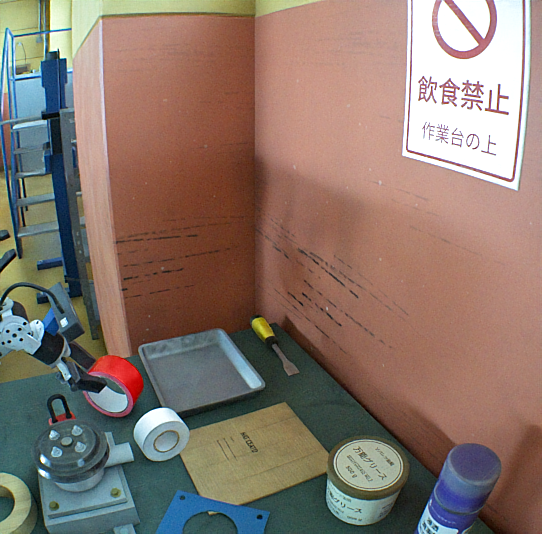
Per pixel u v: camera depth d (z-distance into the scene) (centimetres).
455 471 39.9
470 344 54.9
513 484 49.1
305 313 96.0
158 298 107.5
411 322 65.5
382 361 73.7
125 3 78.0
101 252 136.2
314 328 93.5
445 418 61.0
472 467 40.0
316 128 79.0
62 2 625.9
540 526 44.3
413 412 67.8
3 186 624.6
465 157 50.2
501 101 43.1
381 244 69.0
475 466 40.1
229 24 89.2
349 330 81.6
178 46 86.7
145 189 96.1
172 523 55.1
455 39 46.4
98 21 82.1
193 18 85.4
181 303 110.9
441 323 59.6
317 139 79.5
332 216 80.1
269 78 90.8
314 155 81.5
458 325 56.6
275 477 63.6
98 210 122.6
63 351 66.8
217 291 114.1
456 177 52.4
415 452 68.4
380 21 57.4
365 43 61.6
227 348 94.5
